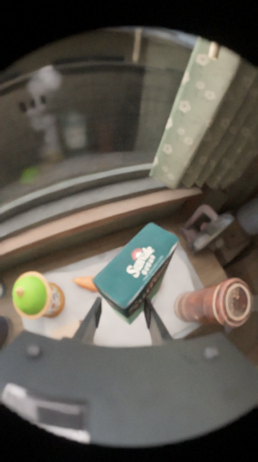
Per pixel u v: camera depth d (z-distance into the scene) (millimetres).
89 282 363
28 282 252
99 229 493
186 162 275
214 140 227
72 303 365
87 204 359
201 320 256
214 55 55
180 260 460
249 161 320
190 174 336
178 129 226
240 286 209
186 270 444
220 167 322
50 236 329
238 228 696
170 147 271
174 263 454
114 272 116
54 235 333
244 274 784
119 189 394
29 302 230
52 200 358
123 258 124
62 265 450
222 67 76
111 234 526
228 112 160
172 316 370
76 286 392
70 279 399
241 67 64
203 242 416
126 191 392
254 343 855
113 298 102
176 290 411
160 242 136
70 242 484
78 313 353
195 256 509
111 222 487
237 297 197
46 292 273
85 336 76
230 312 185
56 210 342
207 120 175
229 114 161
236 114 169
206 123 181
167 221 576
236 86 105
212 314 210
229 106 148
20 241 308
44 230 331
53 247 462
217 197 668
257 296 826
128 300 101
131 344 324
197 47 63
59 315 342
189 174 339
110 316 359
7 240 304
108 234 550
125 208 385
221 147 253
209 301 227
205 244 408
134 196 409
